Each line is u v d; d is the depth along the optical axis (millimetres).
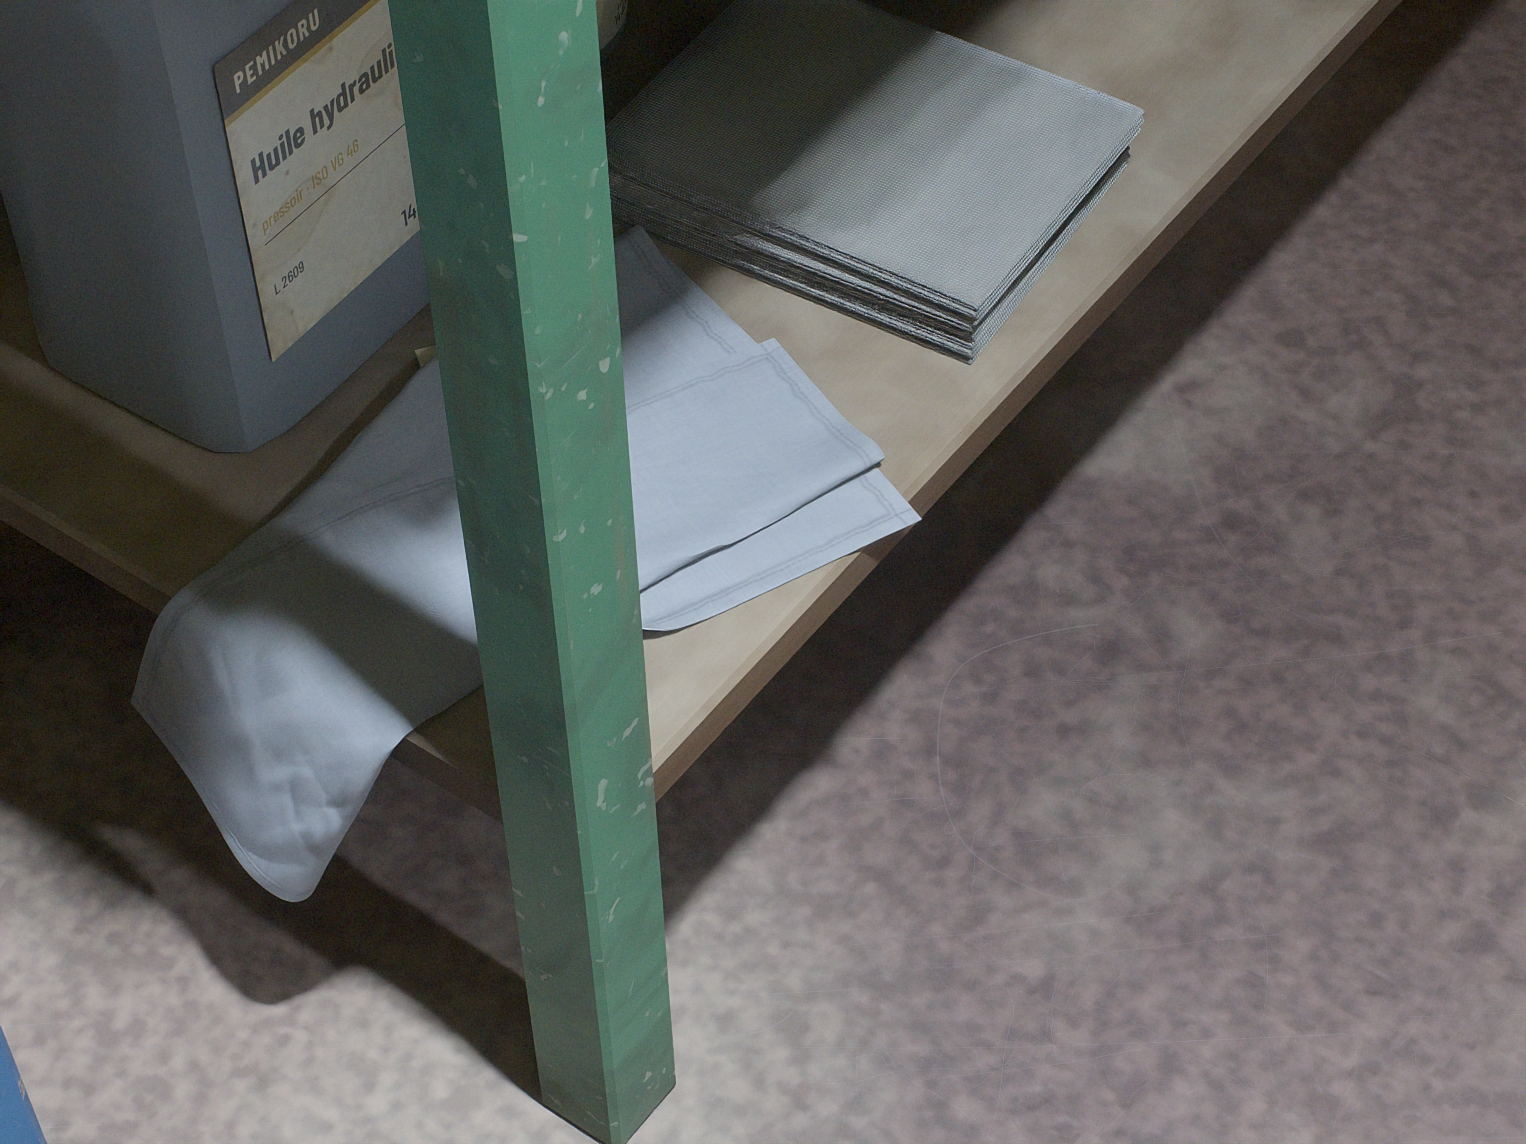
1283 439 1516
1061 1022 1285
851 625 1438
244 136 1108
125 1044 1286
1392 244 1613
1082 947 1311
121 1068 1278
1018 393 1245
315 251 1181
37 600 1457
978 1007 1291
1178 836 1350
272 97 1113
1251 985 1296
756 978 1303
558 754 1044
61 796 1377
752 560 1171
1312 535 1472
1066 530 1477
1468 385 1540
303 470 1209
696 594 1159
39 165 1143
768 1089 1265
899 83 1313
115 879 1345
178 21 1052
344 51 1140
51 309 1215
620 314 1262
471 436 941
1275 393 1538
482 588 1000
